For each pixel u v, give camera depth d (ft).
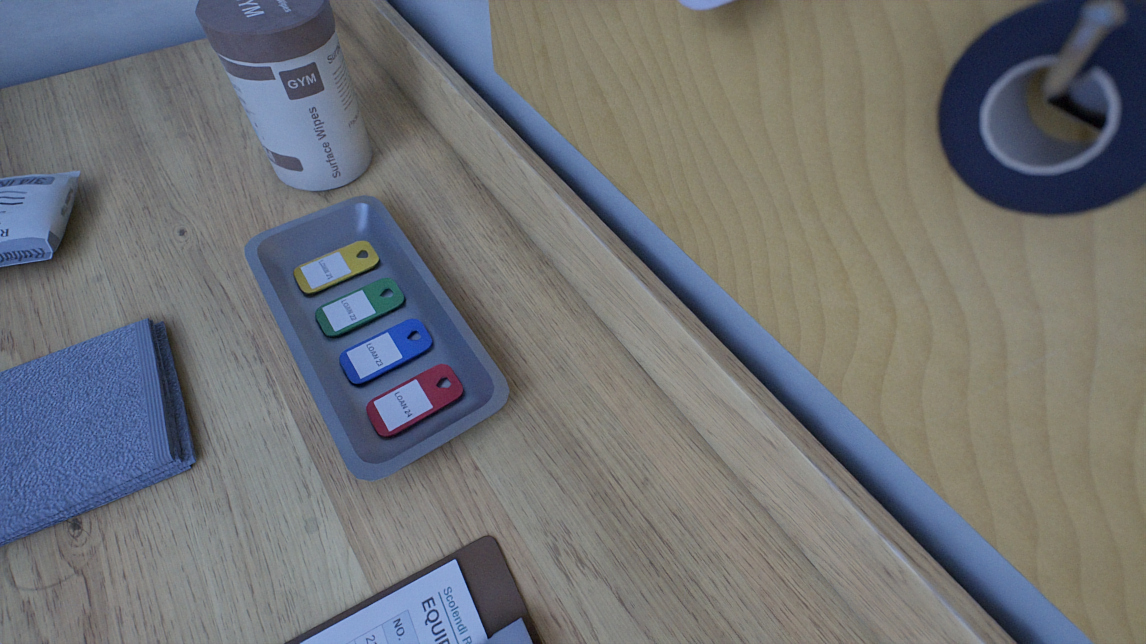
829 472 1.215
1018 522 0.968
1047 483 0.891
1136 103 0.504
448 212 2.073
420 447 1.442
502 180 1.982
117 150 2.180
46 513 1.335
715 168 1.196
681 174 1.299
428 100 2.256
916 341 0.974
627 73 1.296
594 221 1.623
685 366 1.494
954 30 0.717
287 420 1.571
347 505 1.445
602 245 1.578
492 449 1.551
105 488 1.377
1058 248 0.731
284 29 1.631
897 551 1.127
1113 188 0.545
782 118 0.996
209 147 2.216
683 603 1.350
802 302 1.161
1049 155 0.607
